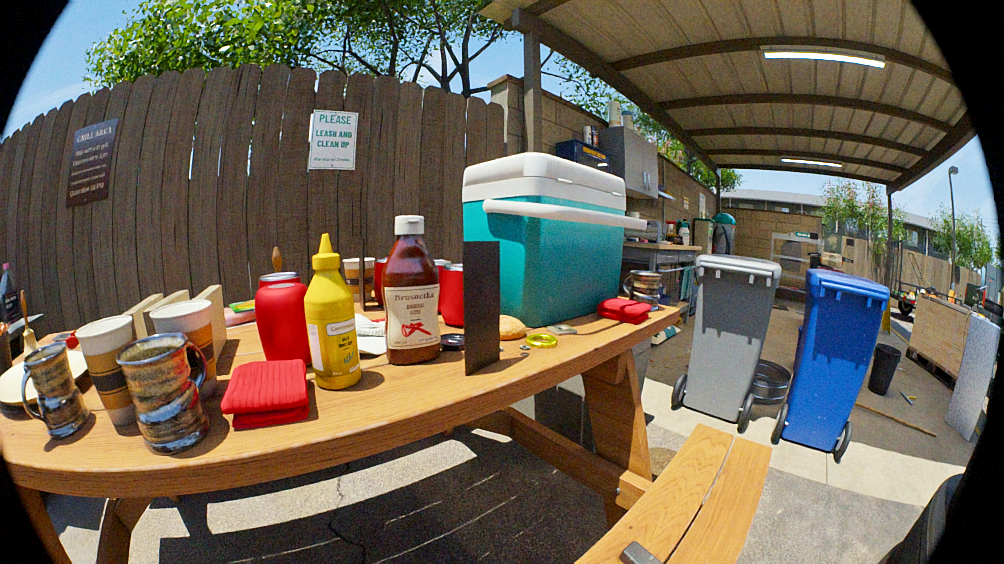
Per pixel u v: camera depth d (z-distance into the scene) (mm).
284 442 235
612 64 2447
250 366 299
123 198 673
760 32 1219
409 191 1600
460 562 730
